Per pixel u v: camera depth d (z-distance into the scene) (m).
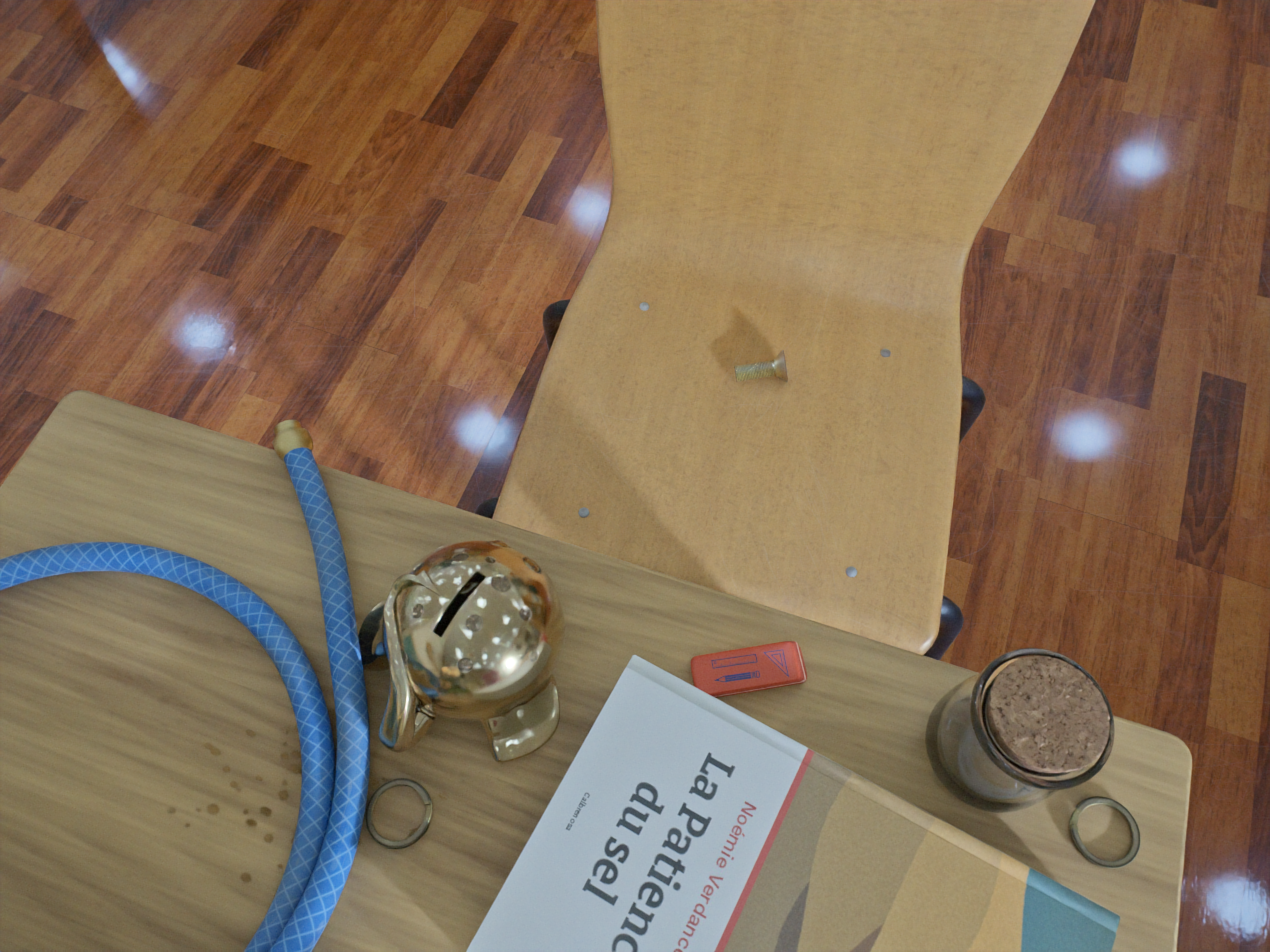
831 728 0.463
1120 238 1.519
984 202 0.862
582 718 0.467
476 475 1.355
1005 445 1.360
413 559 0.506
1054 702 0.384
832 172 0.876
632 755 0.432
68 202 1.593
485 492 1.343
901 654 0.478
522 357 1.441
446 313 1.480
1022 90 0.777
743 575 0.805
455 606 0.490
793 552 0.814
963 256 0.906
